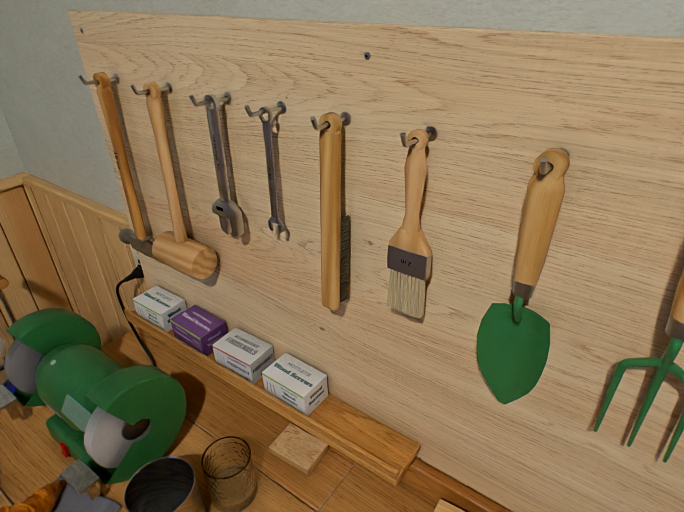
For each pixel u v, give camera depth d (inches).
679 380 18.16
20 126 48.72
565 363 20.79
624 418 20.25
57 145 45.54
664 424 19.30
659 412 19.20
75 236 51.76
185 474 30.60
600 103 15.71
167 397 32.37
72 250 54.13
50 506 31.09
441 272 22.63
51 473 34.27
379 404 30.07
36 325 34.99
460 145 19.27
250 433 36.74
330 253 23.90
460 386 25.17
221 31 24.24
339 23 20.14
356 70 20.60
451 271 22.26
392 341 26.78
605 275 18.08
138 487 29.47
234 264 32.92
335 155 21.42
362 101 21.10
